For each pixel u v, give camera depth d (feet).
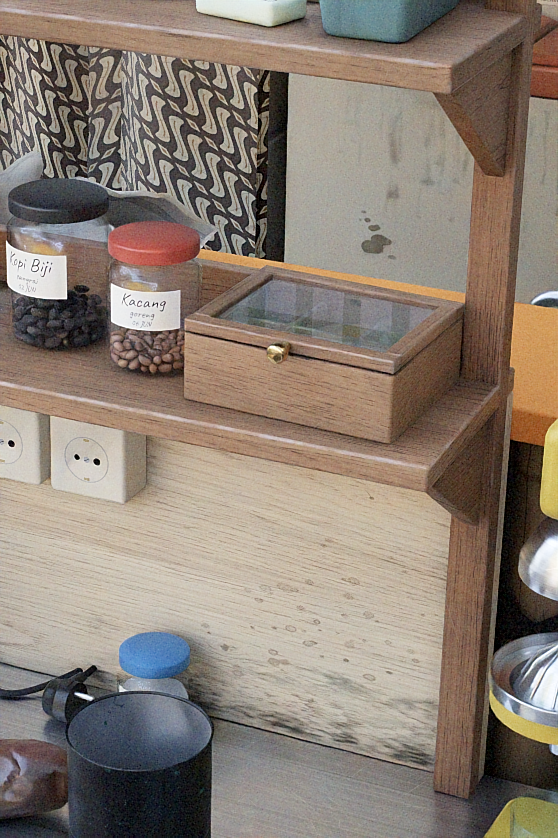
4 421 5.691
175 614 5.877
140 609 5.920
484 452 5.205
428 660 5.597
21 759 5.405
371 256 13.748
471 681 5.469
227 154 7.977
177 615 5.876
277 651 5.784
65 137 8.189
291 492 5.574
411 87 4.358
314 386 4.815
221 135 7.953
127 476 5.617
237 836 5.438
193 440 4.900
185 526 5.752
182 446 5.658
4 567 6.062
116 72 8.091
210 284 5.437
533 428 5.329
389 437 4.778
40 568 6.010
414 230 13.555
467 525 5.301
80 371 5.133
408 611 5.565
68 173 8.264
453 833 5.472
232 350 4.881
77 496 5.862
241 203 8.044
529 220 13.211
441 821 5.521
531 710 4.721
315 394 4.822
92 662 6.062
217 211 8.076
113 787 4.567
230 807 5.557
